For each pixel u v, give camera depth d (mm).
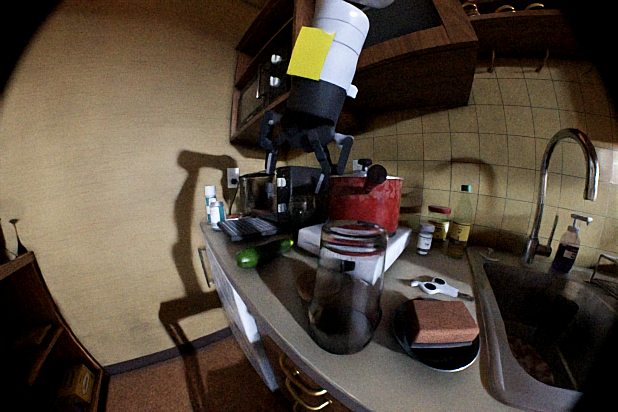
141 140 444
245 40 551
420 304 144
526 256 170
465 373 65
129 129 386
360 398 80
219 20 458
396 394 76
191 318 707
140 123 418
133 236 480
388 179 298
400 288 239
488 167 298
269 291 252
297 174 527
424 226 336
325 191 652
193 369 555
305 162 933
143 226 516
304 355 135
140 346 438
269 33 516
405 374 93
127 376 291
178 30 342
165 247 606
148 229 536
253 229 530
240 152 833
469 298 161
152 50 309
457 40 109
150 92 401
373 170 150
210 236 523
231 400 438
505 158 244
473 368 65
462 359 76
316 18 92
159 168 540
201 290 759
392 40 202
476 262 259
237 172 840
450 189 416
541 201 134
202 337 748
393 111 502
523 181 207
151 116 447
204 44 481
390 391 80
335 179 354
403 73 267
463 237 285
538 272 126
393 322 149
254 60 497
